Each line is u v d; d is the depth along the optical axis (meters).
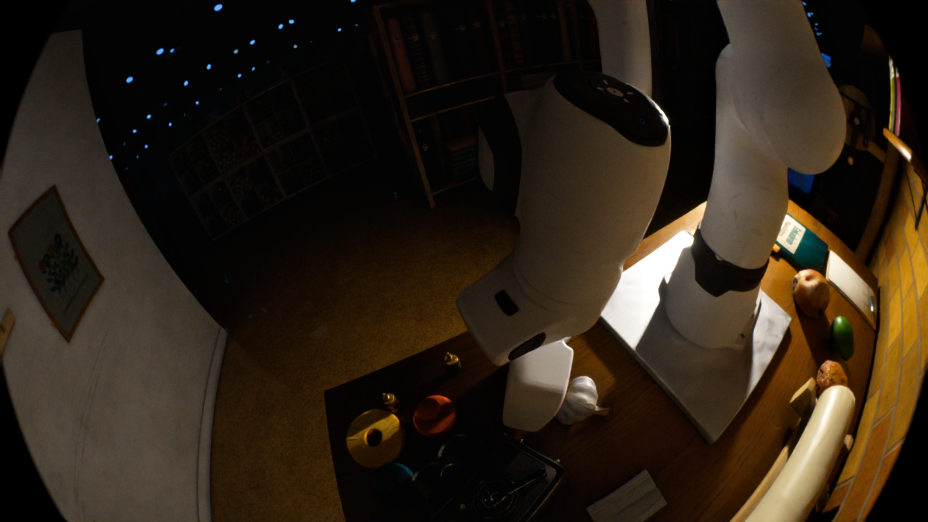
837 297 0.250
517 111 0.189
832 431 0.088
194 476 0.889
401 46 1.764
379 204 2.961
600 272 0.174
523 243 0.207
